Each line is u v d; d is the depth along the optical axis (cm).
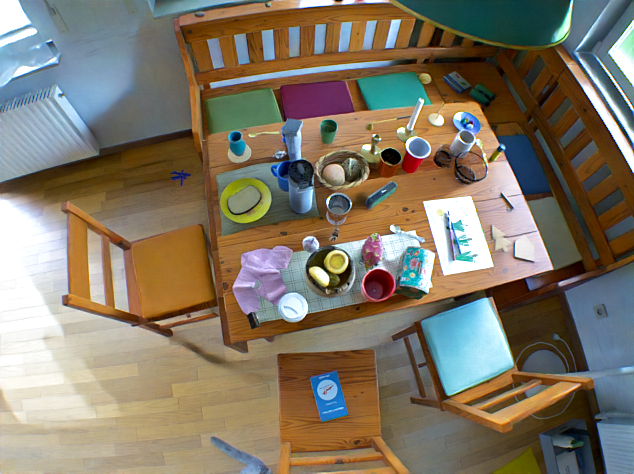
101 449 161.8
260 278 121.7
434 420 171.7
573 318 185.3
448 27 46.1
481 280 123.0
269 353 183.9
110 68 166.9
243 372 180.0
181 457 162.9
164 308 144.9
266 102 183.0
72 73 161.7
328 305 119.2
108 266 133.9
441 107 140.5
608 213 141.8
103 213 211.5
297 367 139.1
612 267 136.5
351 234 128.6
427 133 146.1
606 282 157.3
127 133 216.5
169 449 164.1
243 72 181.6
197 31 151.9
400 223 130.5
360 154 134.4
